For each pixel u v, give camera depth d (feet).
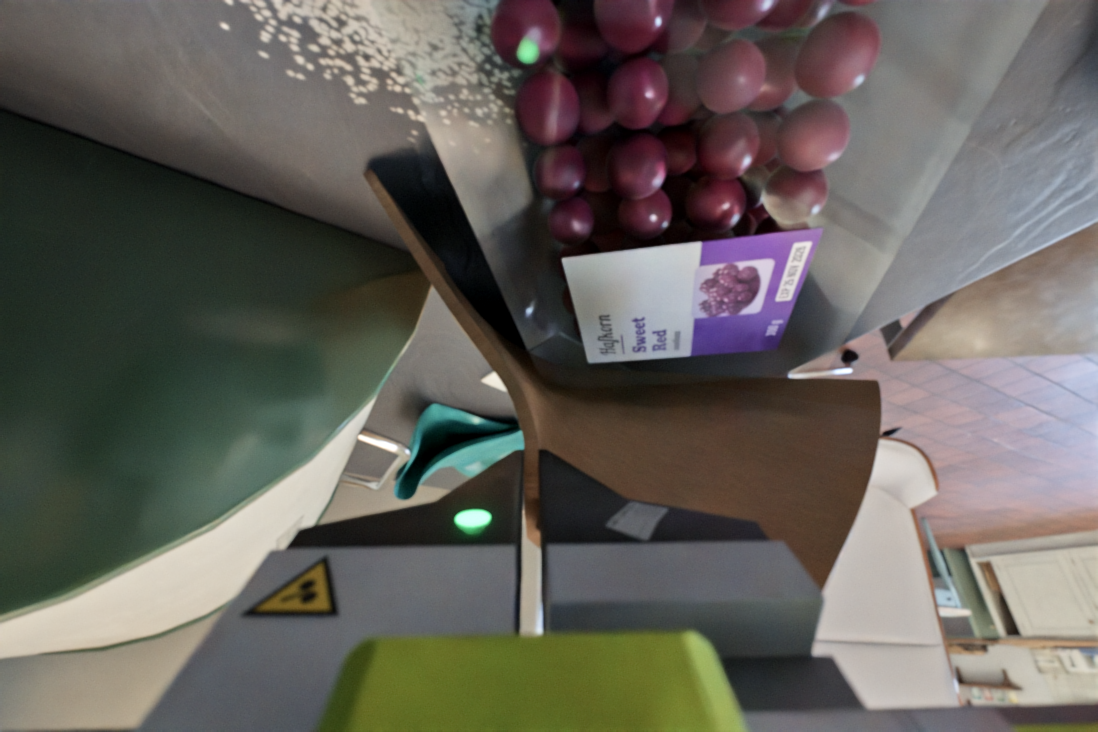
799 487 0.480
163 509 0.466
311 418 0.569
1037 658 14.984
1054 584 14.457
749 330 0.548
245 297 0.598
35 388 0.463
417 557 0.226
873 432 0.576
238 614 0.194
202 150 0.608
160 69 0.522
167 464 0.484
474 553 0.229
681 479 0.495
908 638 4.598
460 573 0.216
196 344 0.547
